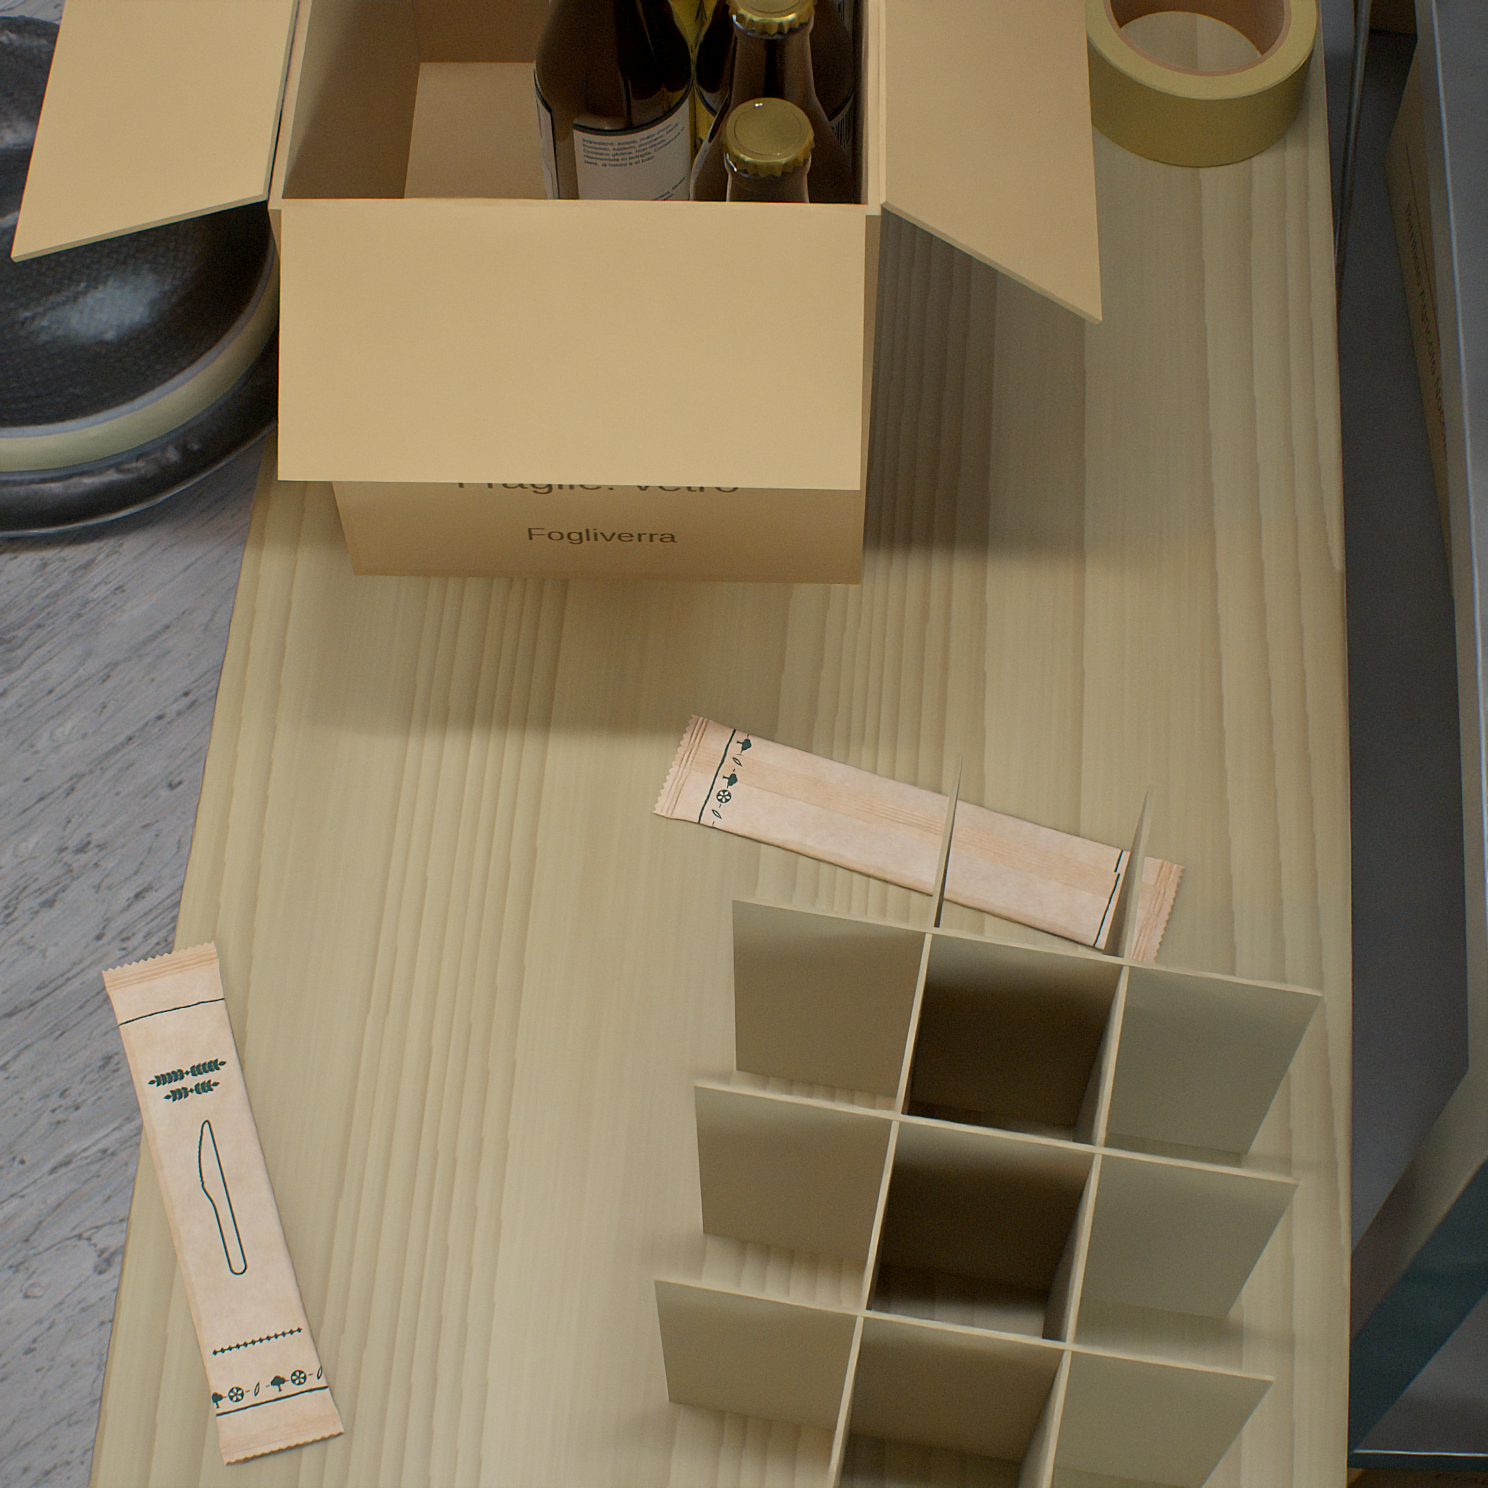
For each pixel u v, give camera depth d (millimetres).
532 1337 991
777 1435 974
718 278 919
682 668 1112
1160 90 1182
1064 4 1022
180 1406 980
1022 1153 874
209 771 1094
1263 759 1091
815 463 926
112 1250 1005
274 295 1168
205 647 1118
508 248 919
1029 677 1108
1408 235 1530
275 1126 1028
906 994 943
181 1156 1017
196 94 949
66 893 1070
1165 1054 949
